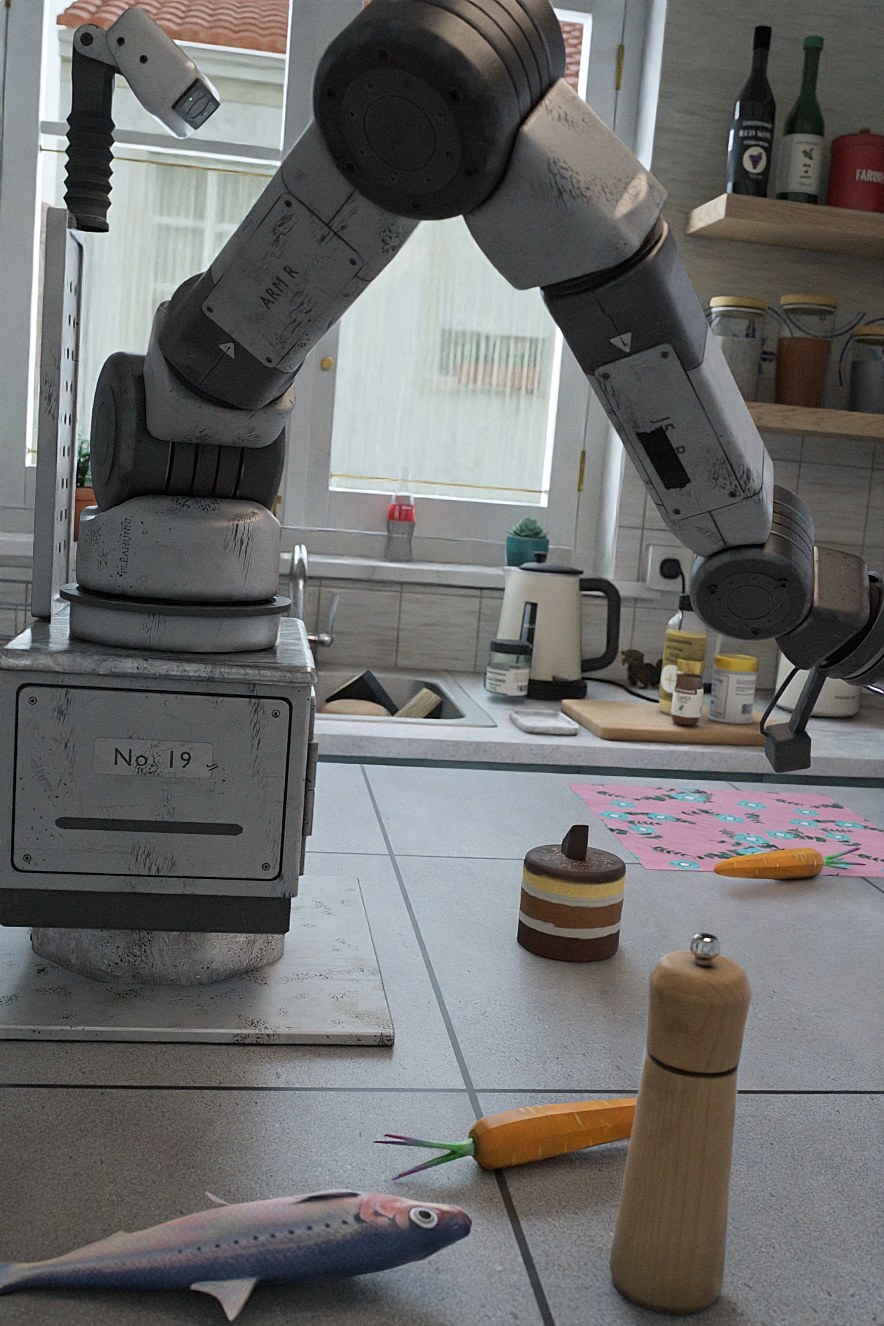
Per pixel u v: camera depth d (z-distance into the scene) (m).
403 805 1.502
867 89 2.416
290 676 0.863
